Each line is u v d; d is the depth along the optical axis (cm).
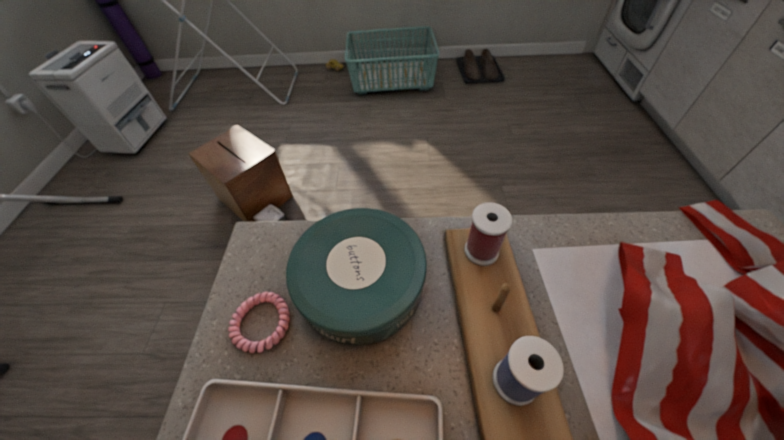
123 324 126.4
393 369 28.2
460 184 164.4
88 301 133.2
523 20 225.8
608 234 35.7
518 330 28.1
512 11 221.4
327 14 223.7
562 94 209.5
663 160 168.6
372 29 231.2
